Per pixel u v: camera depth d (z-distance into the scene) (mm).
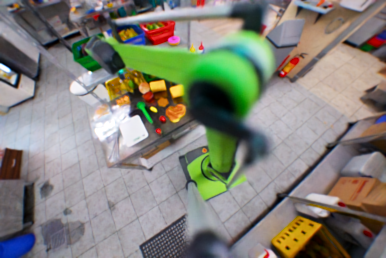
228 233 1067
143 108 759
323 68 2007
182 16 172
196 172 715
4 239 1006
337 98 1688
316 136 1437
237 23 2940
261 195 1191
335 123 1502
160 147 1206
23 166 1486
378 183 817
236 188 1239
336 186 1013
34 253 1057
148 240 1074
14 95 1906
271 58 123
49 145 1612
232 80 97
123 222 1153
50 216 1202
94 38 341
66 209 1227
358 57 2108
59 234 1121
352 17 1110
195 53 160
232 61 100
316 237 844
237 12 127
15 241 982
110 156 652
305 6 1237
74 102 1971
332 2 1166
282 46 1349
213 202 1195
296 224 925
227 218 1122
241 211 1141
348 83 1815
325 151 1345
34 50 2701
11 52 1951
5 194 1070
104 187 1317
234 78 96
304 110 1624
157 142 762
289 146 1403
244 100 106
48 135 1692
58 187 1339
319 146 1377
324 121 1526
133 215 1179
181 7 3330
